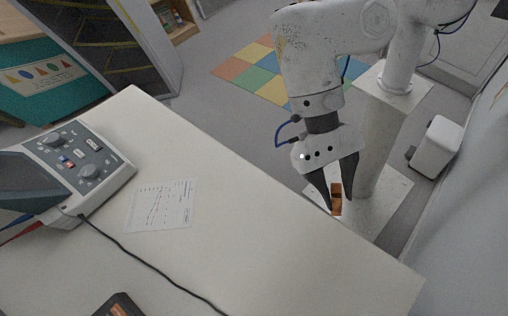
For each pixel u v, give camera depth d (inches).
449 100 70.86
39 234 21.33
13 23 57.40
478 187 26.87
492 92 49.48
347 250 21.07
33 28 57.27
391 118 31.14
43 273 19.73
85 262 20.12
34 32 56.62
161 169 24.67
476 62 61.01
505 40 53.61
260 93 70.33
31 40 56.88
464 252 20.79
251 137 63.01
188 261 20.43
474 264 17.56
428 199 55.43
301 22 8.91
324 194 15.00
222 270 20.18
